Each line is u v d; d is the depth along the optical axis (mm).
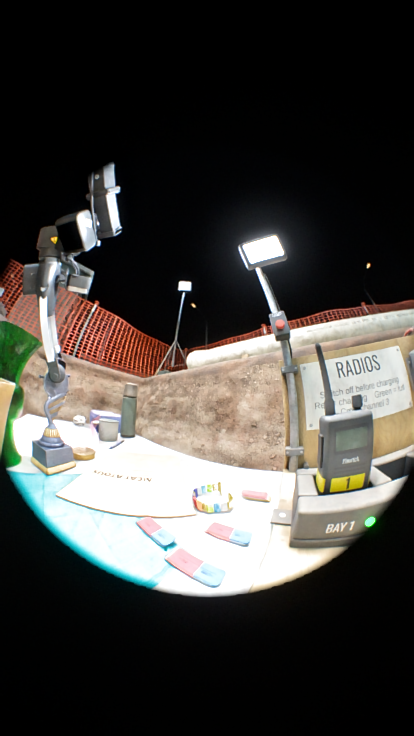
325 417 95
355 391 170
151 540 58
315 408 216
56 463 102
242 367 1029
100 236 124
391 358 118
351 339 587
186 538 71
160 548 50
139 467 235
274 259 310
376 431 115
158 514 103
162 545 53
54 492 54
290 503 101
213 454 812
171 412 1330
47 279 81
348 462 61
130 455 295
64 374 169
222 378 1102
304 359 257
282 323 253
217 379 1131
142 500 125
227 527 86
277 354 899
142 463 260
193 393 1220
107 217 96
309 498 63
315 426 205
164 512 109
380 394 128
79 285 137
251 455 688
